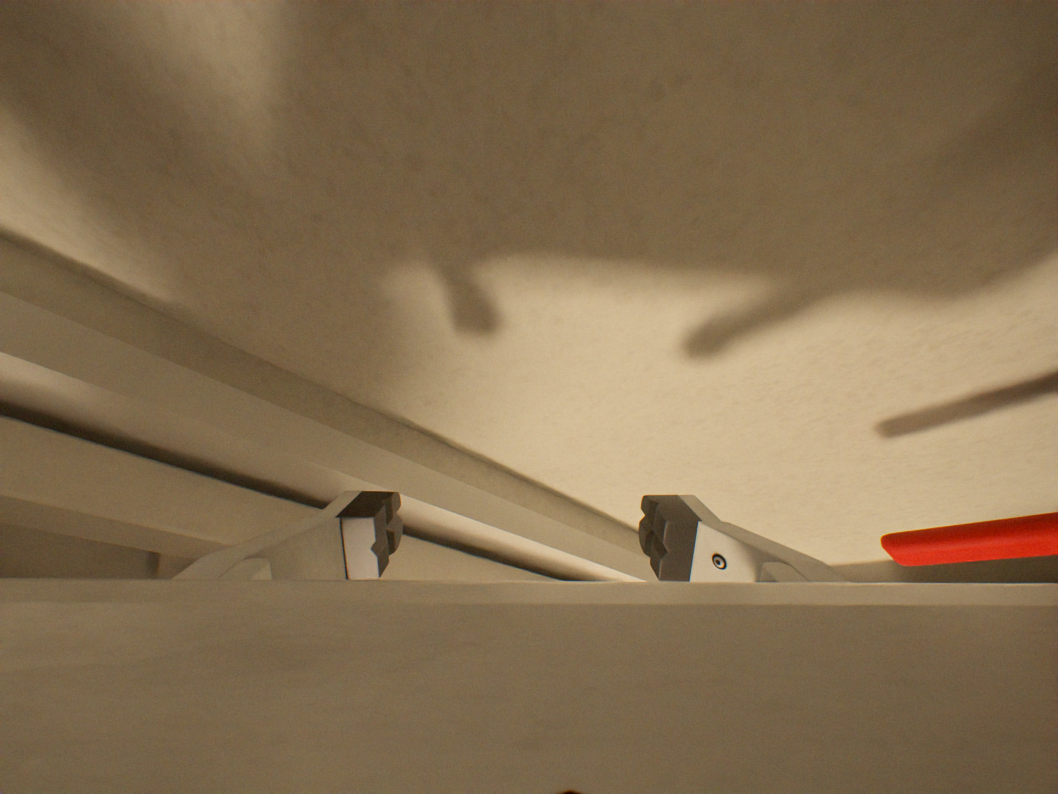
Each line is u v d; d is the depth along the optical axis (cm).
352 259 11.8
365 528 8.3
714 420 17.1
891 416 15.6
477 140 8.8
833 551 30.6
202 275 12.9
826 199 9.1
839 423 16.4
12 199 11.2
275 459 16.2
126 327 13.7
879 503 22.5
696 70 7.4
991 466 18.0
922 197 8.8
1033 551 11.3
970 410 14.8
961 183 8.5
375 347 15.2
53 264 13.1
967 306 11.1
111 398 13.1
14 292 12.1
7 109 9.2
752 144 8.3
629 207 9.7
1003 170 8.3
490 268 11.6
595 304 12.3
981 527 11.6
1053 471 17.8
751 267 10.7
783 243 10.1
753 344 13.1
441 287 12.4
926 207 9.0
